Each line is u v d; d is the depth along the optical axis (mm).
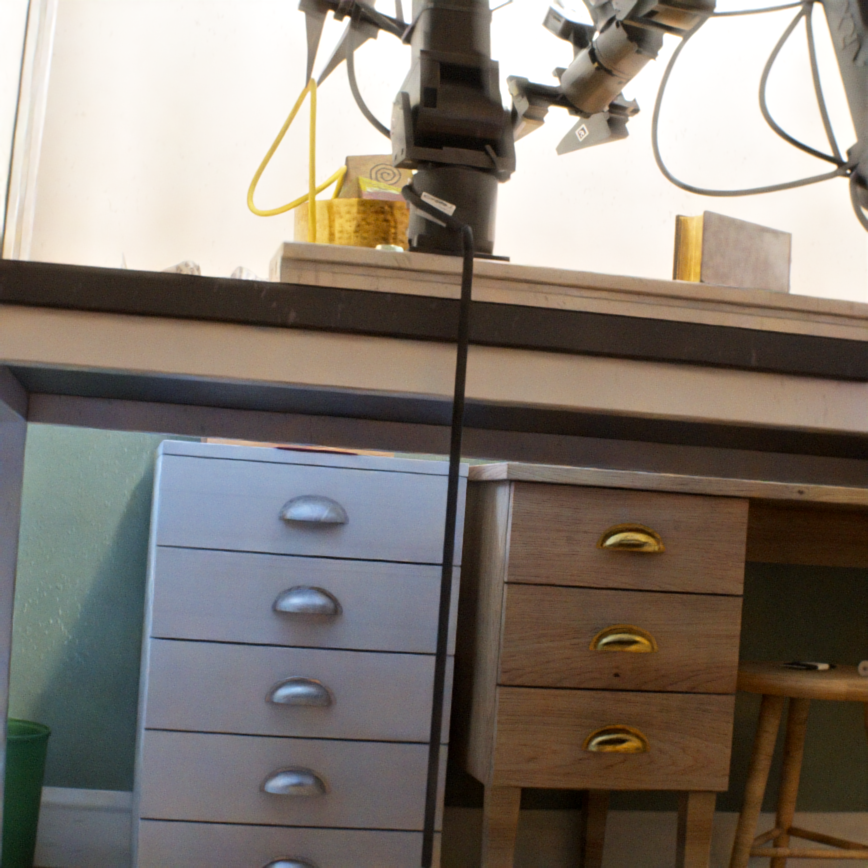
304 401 1700
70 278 993
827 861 2904
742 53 2102
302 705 2274
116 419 1867
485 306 1043
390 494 2311
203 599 2253
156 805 2228
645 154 2067
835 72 2127
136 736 2618
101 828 2654
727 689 2262
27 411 1849
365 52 1993
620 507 2242
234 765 2252
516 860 2790
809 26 1260
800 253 2100
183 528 2252
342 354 1034
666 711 2243
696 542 2262
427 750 2306
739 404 1084
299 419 1908
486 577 2321
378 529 2305
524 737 2202
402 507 2313
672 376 1076
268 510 2276
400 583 2308
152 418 1875
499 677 2203
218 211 1952
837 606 2941
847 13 1228
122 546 2695
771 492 2264
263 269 1966
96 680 2677
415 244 1072
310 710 2276
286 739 2267
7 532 1838
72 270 993
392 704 2299
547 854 2801
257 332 1024
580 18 1633
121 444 2702
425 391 1043
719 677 2260
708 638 2259
